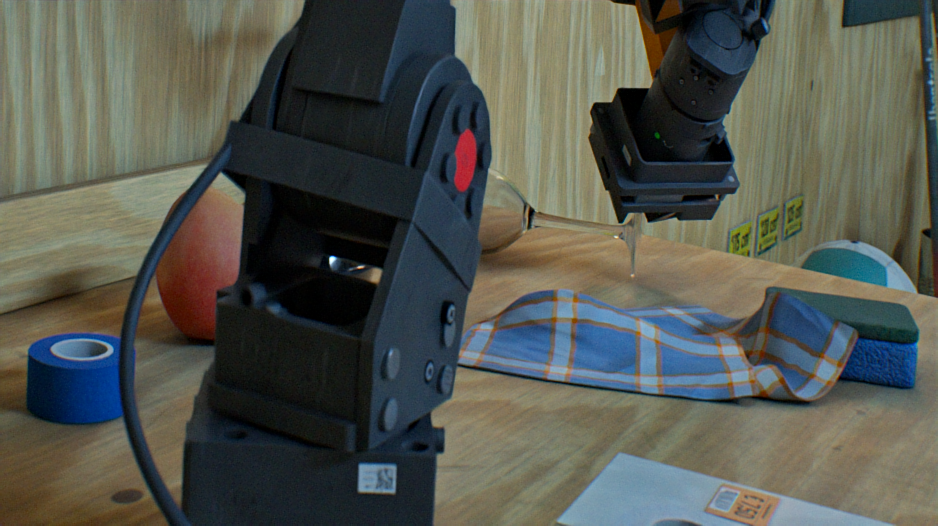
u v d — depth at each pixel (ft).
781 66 7.717
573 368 2.856
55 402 2.388
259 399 1.747
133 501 2.118
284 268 1.935
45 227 3.013
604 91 5.674
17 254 2.951
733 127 7.109
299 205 1.882
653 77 3.514
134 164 3.334
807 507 2.280
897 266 6.018
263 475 1.711
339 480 1.714
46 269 3.027
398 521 1.721
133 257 3.260
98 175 3.234
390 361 1.696
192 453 1.706
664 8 3.553
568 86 5.376
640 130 3.443
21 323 2.889
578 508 2.208
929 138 7.291
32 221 2.979
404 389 1.756
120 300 3.093
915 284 11.440
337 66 1.840
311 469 1.712
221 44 3.570
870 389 2.893
